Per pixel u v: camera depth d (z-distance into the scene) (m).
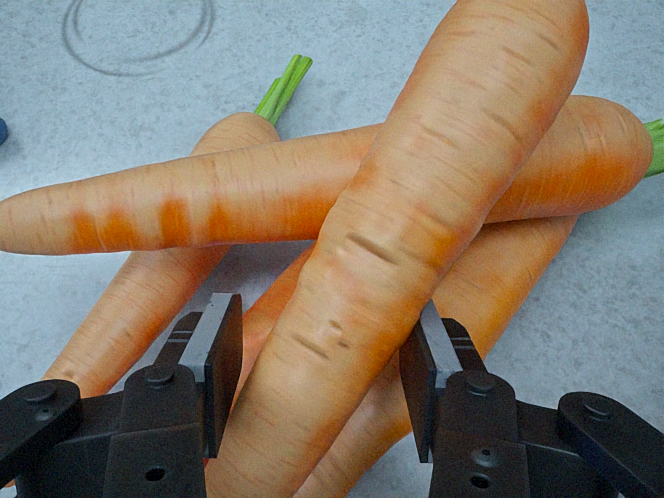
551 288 0.211
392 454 0.184
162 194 0.138
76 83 0.254
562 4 0.117
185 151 0.238
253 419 0.119
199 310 0.206
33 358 0.198
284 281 0.166
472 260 0.171
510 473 0.072
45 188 0.136
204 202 0.139
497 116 0.114
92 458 0.093
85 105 0.249
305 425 0.117
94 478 0.095
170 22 0.272
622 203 0.228
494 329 0.164
